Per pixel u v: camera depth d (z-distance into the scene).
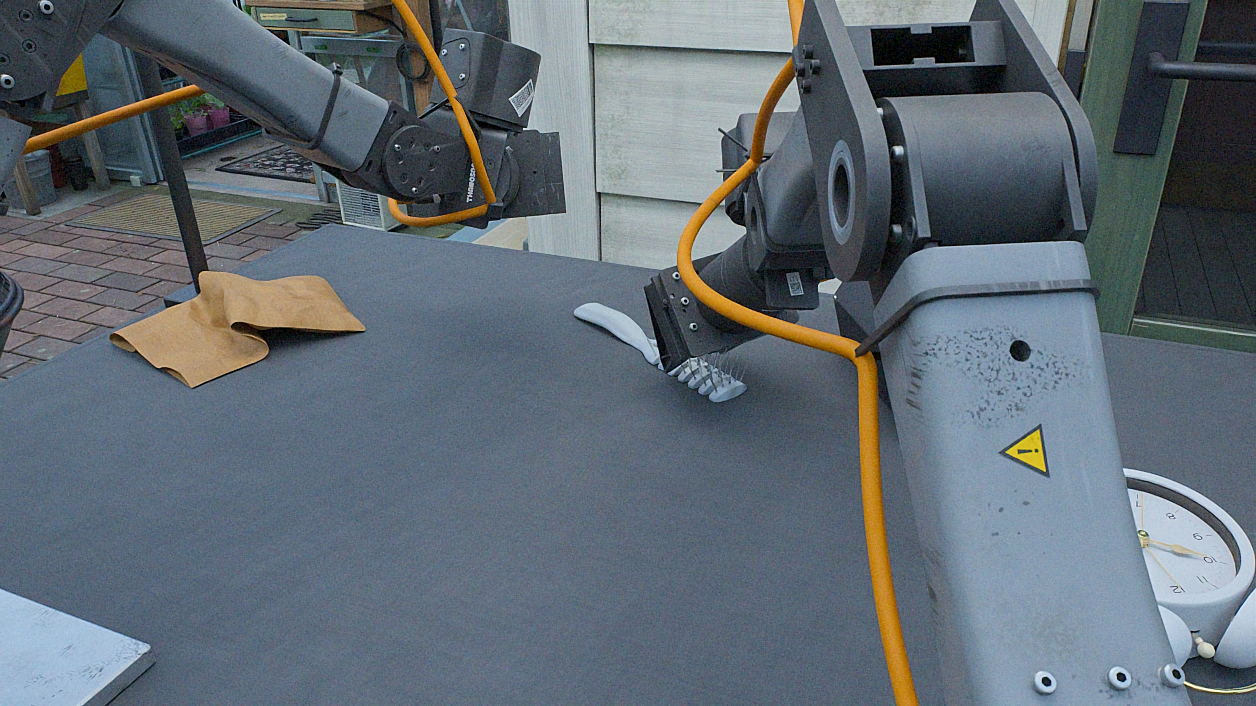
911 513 0.659
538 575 0.611
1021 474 0.285
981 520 0.281
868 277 0.331
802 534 0.642
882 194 0.307
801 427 0.763
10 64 0.441
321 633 0.569
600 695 0.521
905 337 0.310
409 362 0.880
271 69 0.548
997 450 0.287
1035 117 0.314
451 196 0.685
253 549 0.641
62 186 3.944
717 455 0.729
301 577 0.615
